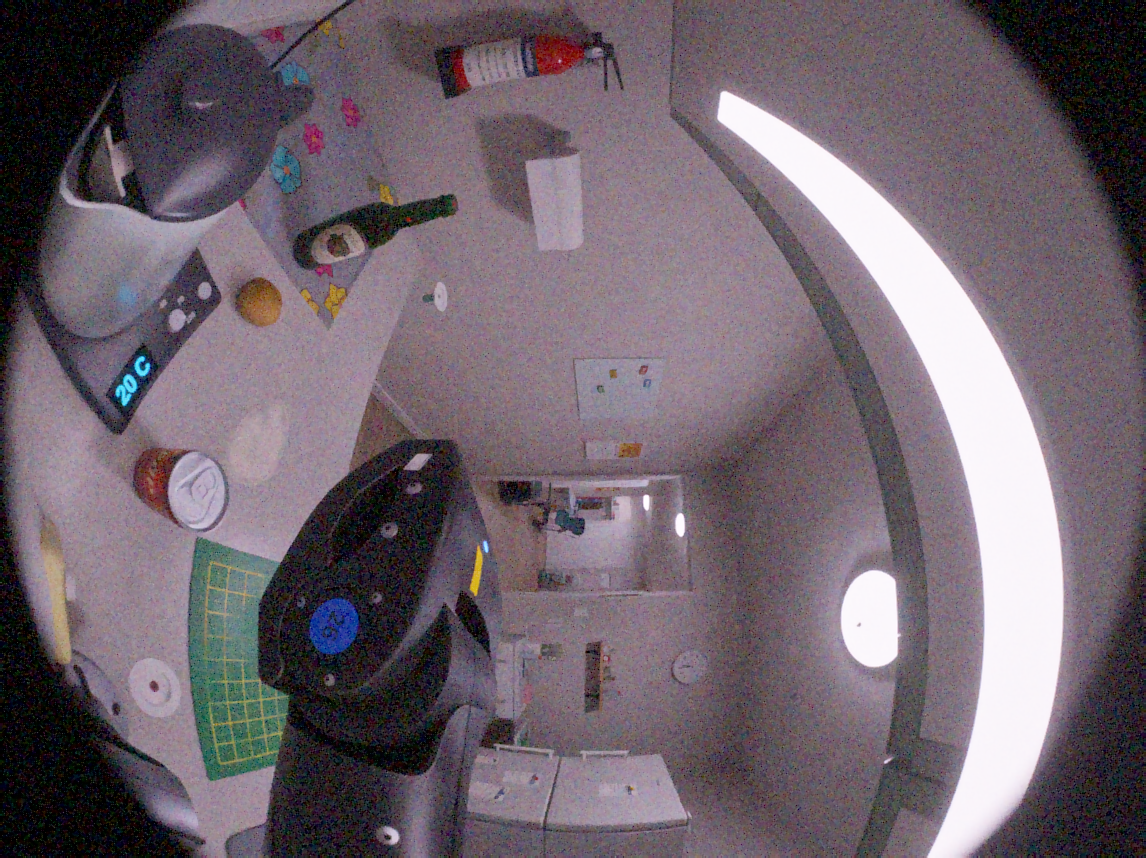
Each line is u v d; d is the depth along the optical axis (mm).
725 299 1161
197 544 160
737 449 2447
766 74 121
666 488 5563
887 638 726
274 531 273
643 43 414
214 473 132
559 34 365
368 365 483
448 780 55
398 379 1648
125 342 80
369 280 460
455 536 104
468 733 73
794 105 112
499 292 1165
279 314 257
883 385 108
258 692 170
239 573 206
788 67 97
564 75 503
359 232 273
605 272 1087
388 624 70
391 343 1387
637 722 1952
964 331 52
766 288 1086
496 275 1092
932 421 79
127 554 77
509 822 677
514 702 1741
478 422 2085
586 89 539
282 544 282
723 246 951
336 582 78
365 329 467
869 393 121
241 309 210
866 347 117
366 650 63
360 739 50
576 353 1488
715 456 2570
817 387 1491
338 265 376
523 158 715
